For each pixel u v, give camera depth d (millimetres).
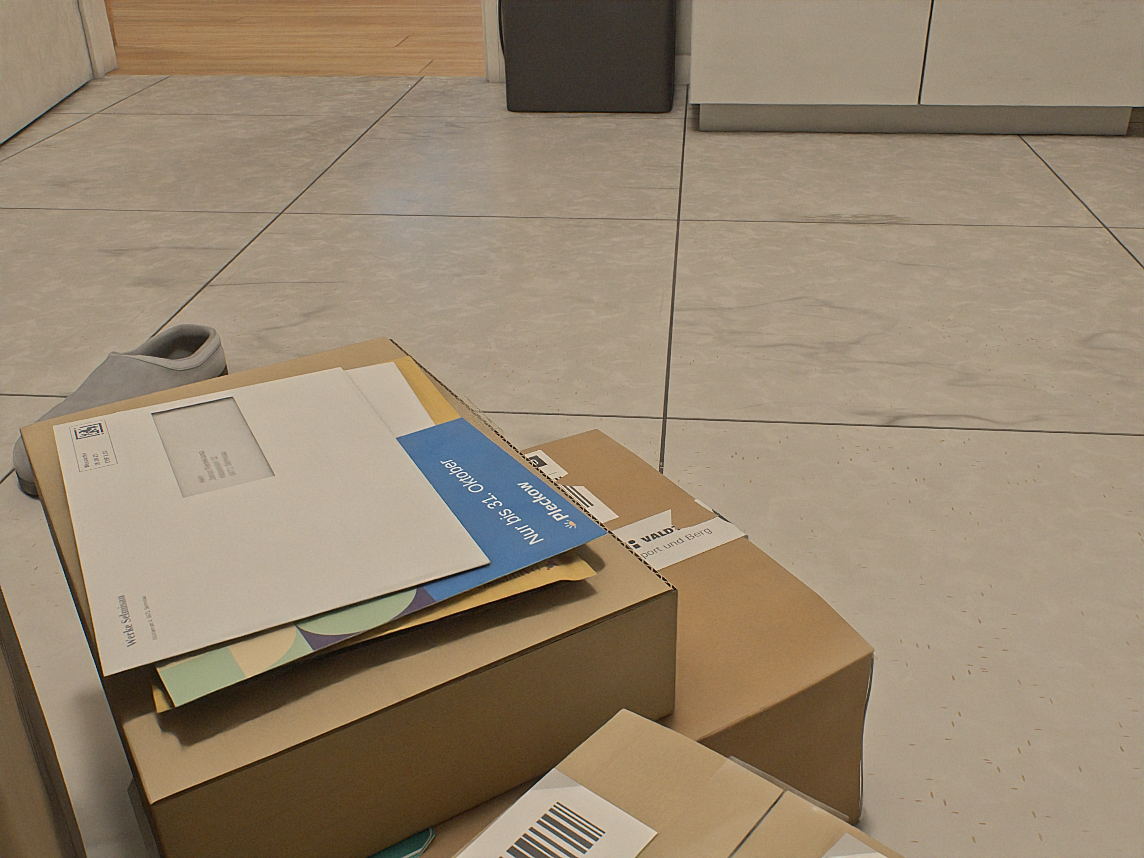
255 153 1965
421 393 659
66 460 568
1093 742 706
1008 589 844
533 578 488
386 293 1384
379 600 469
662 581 508
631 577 511
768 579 638
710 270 1433
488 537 510
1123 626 804
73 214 1680
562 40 2117
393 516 520
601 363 1199
